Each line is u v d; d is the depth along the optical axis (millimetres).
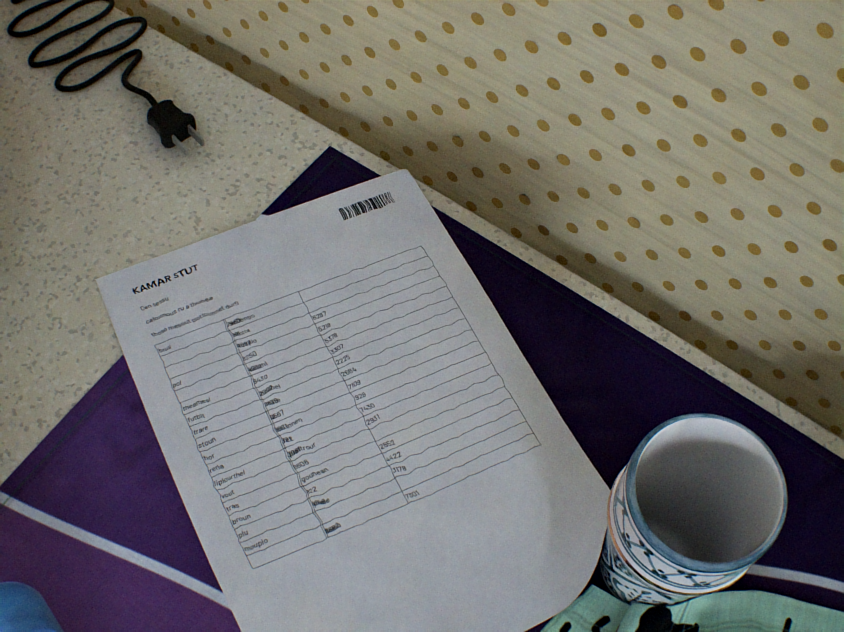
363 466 575
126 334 608
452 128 681
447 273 646
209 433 578
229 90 718
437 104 672
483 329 627
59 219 650
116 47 730
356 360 609
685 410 608
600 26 545
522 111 630
